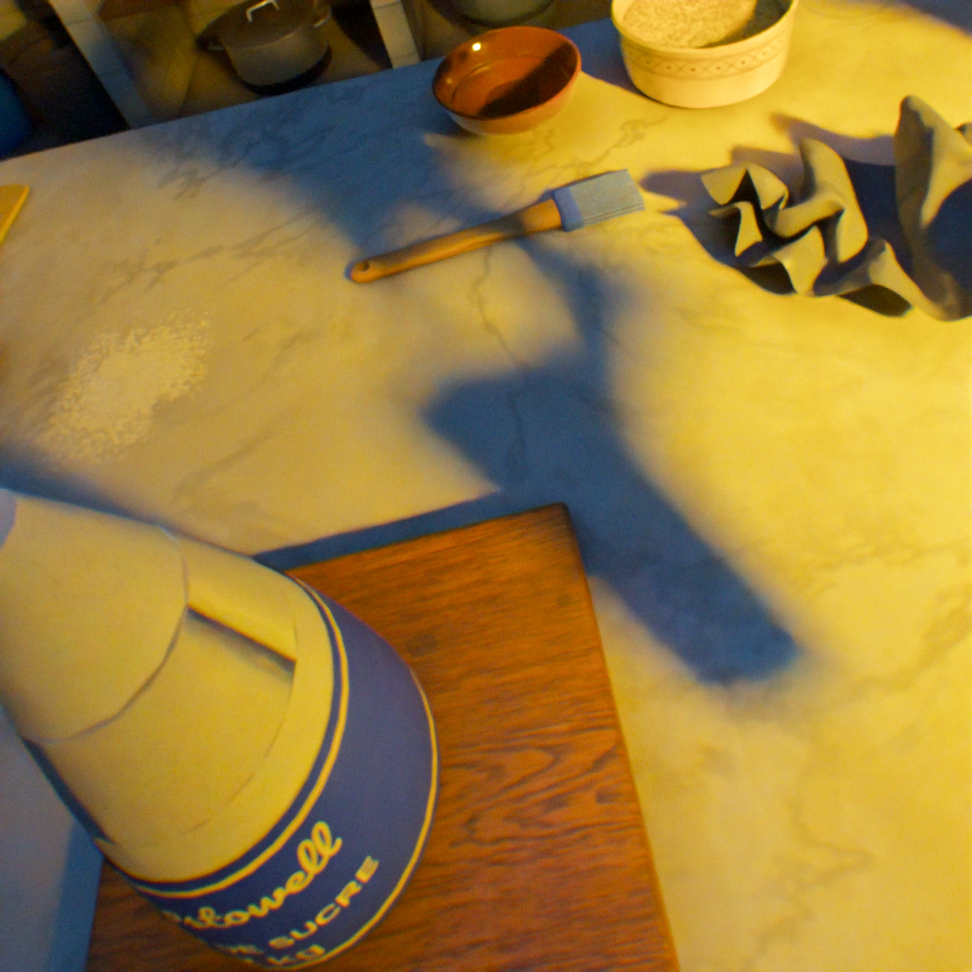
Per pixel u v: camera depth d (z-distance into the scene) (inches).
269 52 83.15
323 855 10.35
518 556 15.27
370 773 10.98
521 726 13.27
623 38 24.69
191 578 9.15
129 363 22.25
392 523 17.29
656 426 17.62
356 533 17.30
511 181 24.34
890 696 13.29
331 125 28.45
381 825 11.19
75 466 20.15
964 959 11.02
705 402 17.78
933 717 12.98
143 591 8.47
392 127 27.60
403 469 18.16
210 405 20.63
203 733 8.82
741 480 16.38
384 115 28.20
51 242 26.99
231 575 9.90
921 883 11.64
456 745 13.27
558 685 13.58
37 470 20.31
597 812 12.25
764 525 15.65
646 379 18.50
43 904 13.70
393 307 21.71
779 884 11.95
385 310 21.69
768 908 11.79
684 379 18.30
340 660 11.04
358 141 27.43
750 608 14.67
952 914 11.35
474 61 27.38
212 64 95.36
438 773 12.94
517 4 81.19
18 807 14.86
